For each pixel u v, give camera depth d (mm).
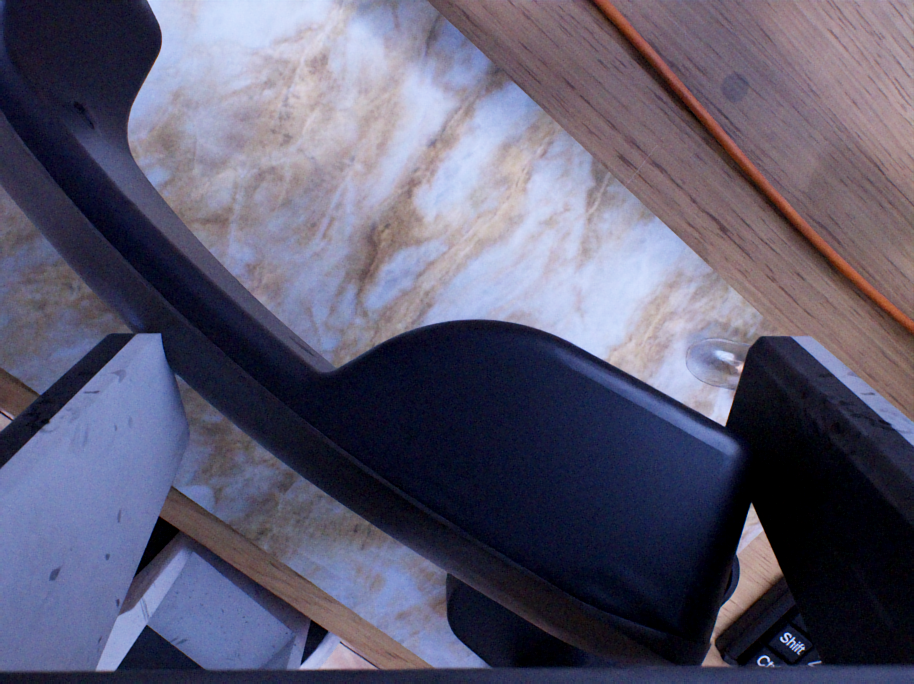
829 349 354
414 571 374
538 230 329
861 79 320
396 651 389
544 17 307
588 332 343
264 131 313
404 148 317
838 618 73
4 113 96
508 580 84
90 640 75
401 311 337
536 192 325
